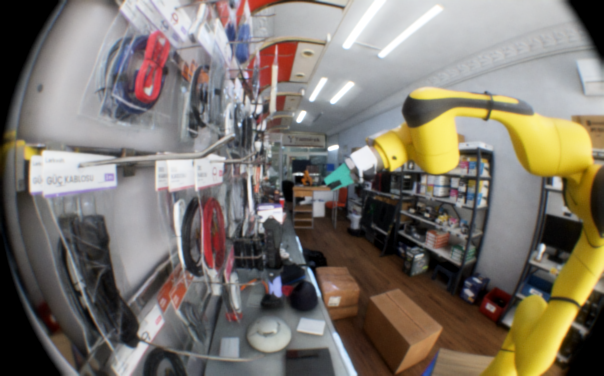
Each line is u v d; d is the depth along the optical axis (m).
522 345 0.103
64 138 0.072
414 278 2.185
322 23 1.483
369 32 1.566
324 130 7.784
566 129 0.093
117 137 0.180
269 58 1.264
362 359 1.053
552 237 0.680
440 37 1.336
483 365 0.258
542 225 0.858
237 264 0.702
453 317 1.294
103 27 0.069
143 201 0.263
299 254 1.084
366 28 1.502
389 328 1.046
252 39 1.433
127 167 0.195
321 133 8.342
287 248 1.155
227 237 0.777
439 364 0.358
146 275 0.238
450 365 0.333
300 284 0.636
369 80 2.842
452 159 0.295
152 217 0.291
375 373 0.892
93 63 0.085
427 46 1.581
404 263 2.397
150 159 0.089
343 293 1.545
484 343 0.798
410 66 2.151
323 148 9.261
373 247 3.334
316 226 4.621
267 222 0.560
